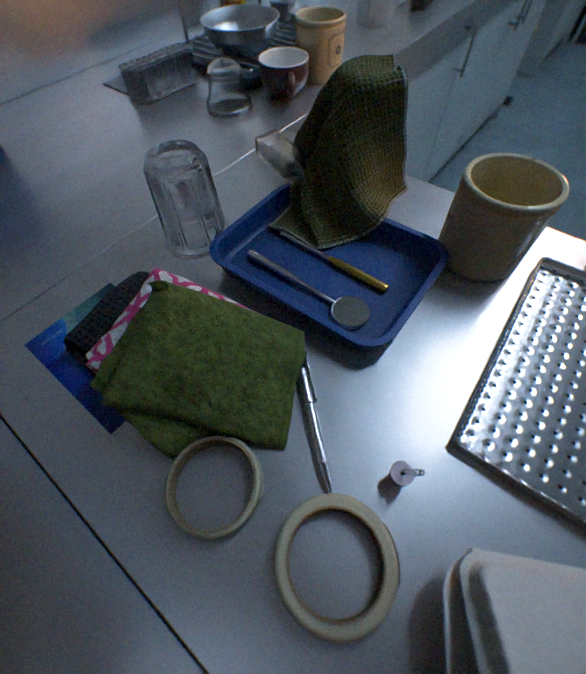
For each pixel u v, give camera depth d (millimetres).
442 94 1430
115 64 933
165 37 1033
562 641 208
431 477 337
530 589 231
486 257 436
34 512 263
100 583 252
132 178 635
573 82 2706
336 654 269
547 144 2245
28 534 230
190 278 493
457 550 303
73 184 631
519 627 213
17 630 156
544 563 261
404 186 530
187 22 1063
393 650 269
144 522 324
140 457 357
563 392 375
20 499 262
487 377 387
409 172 1588
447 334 426
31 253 534
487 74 1779
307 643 273
